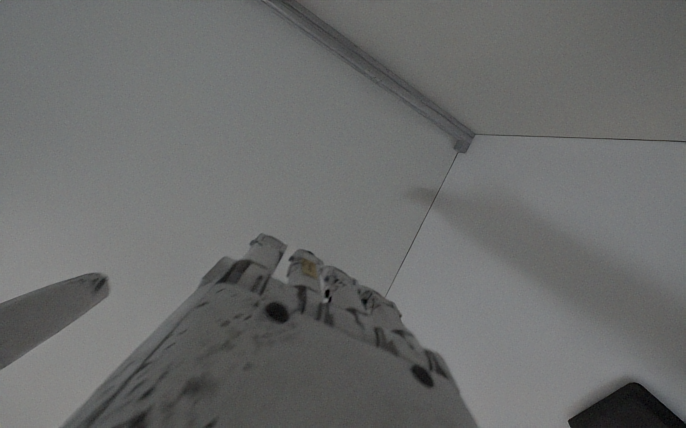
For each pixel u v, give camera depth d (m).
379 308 0.102
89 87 0.387
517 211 0.515
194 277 0.538
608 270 0.374
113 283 0.483
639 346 0.327
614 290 0.362
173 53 0.412
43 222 0.416
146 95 0.416
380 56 0.489
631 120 0.356
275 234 0.577
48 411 0.511
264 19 0.444
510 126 0.538
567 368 0.378
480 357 0.487
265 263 0.082
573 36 0.268
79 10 0.359
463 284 0.566
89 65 0.380
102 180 0.428
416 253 0.721
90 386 0.527
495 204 0.561
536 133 0.518
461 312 0.549
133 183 0.446
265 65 0.466
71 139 0.398
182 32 0.408
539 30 0.279
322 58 0.499
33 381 0.483
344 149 0.576
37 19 0.347
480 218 0.582
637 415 0.300
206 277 0.056
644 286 0.339
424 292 0.653
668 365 0.304
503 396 0.436
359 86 0.545
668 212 0.342
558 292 0.416
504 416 0.425
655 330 0.320
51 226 0.422
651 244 0.346
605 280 0.373
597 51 0.273
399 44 0.422
